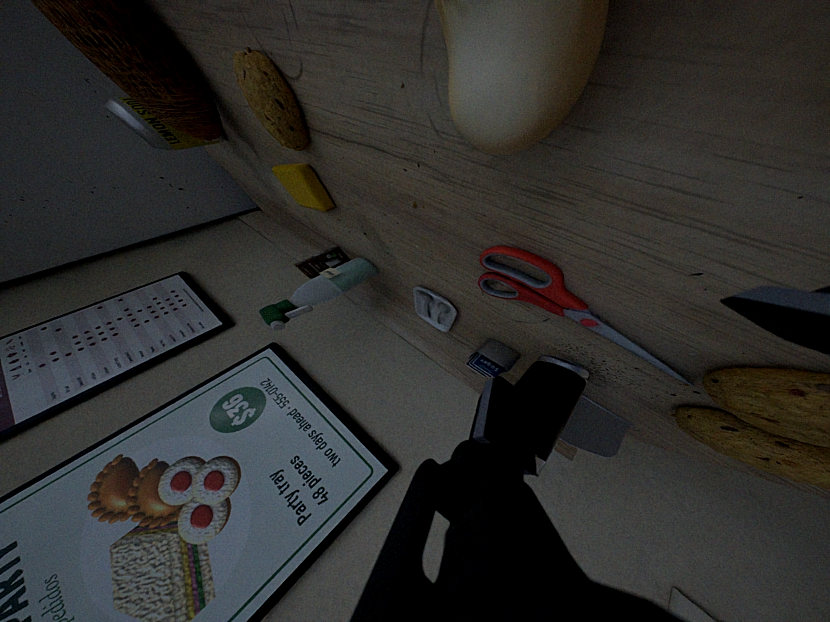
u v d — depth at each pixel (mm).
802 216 65
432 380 426
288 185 277
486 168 115
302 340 463
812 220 65
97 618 236
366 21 96
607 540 303
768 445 125
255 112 178
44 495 291
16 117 361
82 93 383
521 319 218
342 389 407
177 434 340
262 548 273
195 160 540
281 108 164
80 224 495
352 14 97
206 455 326
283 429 351
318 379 415
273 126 179
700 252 87
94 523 278
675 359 138
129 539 271
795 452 118
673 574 286
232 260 598
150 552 266
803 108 53
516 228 134
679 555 297
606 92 70
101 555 263
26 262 485
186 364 420
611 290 127
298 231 591
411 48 93
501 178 114
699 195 75
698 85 59
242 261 598
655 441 249
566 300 145
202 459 323
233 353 438
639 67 62
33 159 399
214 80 221
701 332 113
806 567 297
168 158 508
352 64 116
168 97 217
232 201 661
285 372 407
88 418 358
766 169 63
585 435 241
